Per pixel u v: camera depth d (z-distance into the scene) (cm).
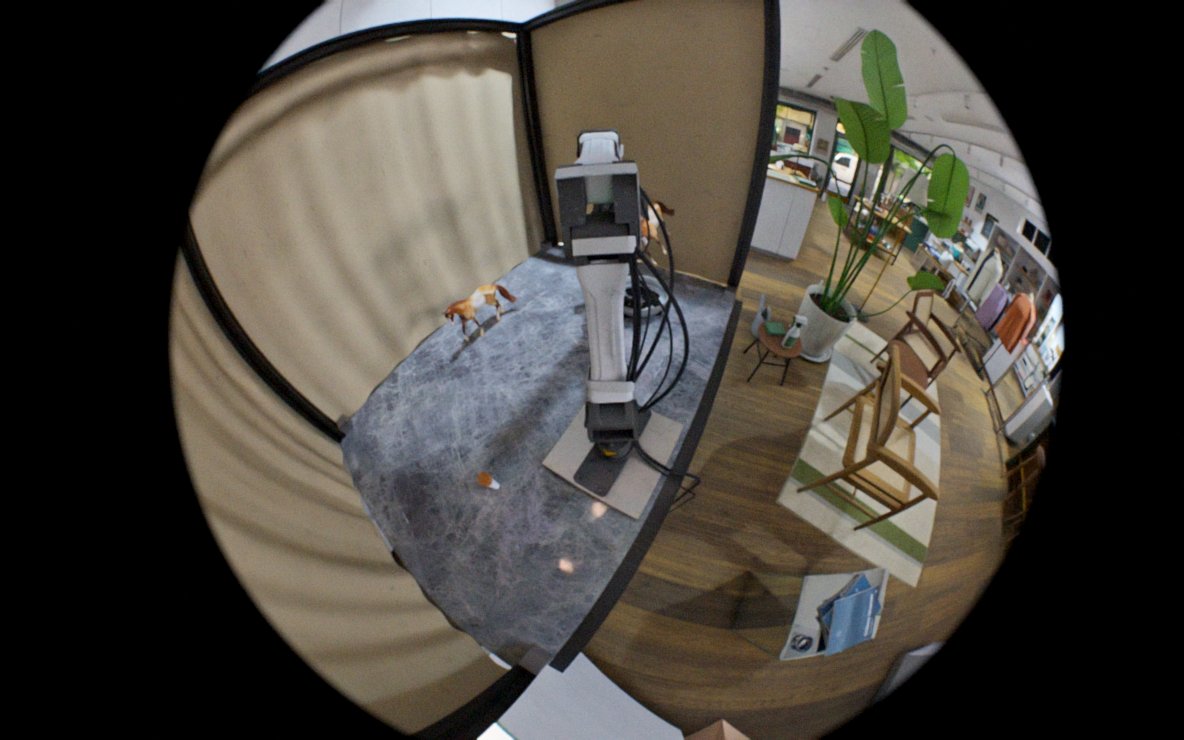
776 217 221.7
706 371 59.7
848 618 24.5
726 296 77.1
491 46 39.9
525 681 13.1
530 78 56.4
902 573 40.8
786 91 406.3
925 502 62.8
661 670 46.3
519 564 32.3
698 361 61.9
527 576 30.8
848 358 151.1
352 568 15.2
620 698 31.2
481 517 37.7
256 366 18.7
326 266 35.7
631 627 63.5
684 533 92.5
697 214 72.6
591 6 30.8
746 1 18.8
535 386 58.6
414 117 38.3
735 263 72.0
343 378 46.4
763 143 45.3
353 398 50.1
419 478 41.5
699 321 71.7
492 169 69.7
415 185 50.0
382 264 50.9
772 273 230.8
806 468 104.2
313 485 22.3
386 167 39.3
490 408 54.5
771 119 39.4
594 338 33.4
